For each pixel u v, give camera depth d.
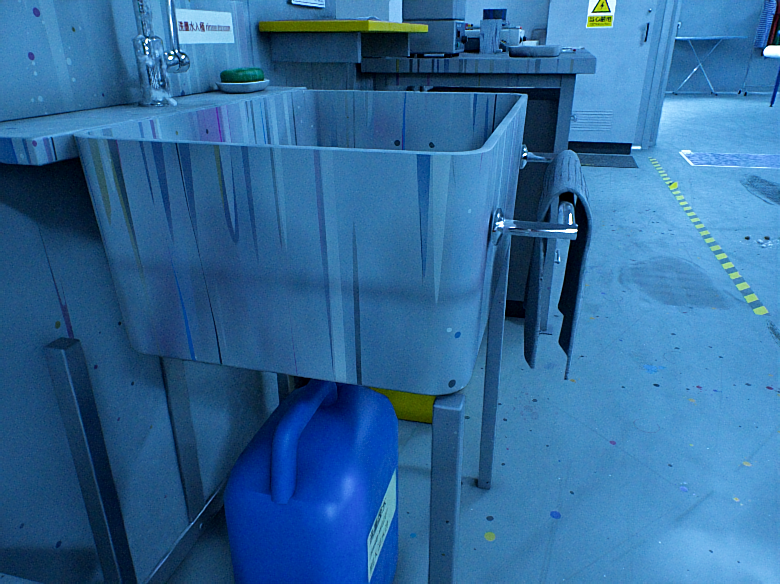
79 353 0.733
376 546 0.926
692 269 2.577
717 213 3.380
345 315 0.588
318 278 0.578
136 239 0.618
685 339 1.987
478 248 0.548
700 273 2.535
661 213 3.391
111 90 0.814
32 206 0.748
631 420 1.570
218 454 1.260
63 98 0.738
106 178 0.595
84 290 0.845
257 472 0.839
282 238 0.570
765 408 1.621
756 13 9.524
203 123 0.815
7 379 0.739
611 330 2.049
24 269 0.746
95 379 0.884
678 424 1.554
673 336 2.007
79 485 0.877
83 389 0.746
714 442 1.486
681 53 9.990
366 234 0.544
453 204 0.513
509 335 2.017
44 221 0.768
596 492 1.324
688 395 1.679
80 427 0.751
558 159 0.868
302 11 1.438
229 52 1.087
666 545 1.188
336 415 0.917
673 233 3.047
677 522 1.244
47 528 0.828
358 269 0.562
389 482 0.974
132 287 0.647
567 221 0.592
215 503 1.258
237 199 0.565
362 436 0.898
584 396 1.674
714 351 1.911
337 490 0.808
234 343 0.642
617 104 4.911
